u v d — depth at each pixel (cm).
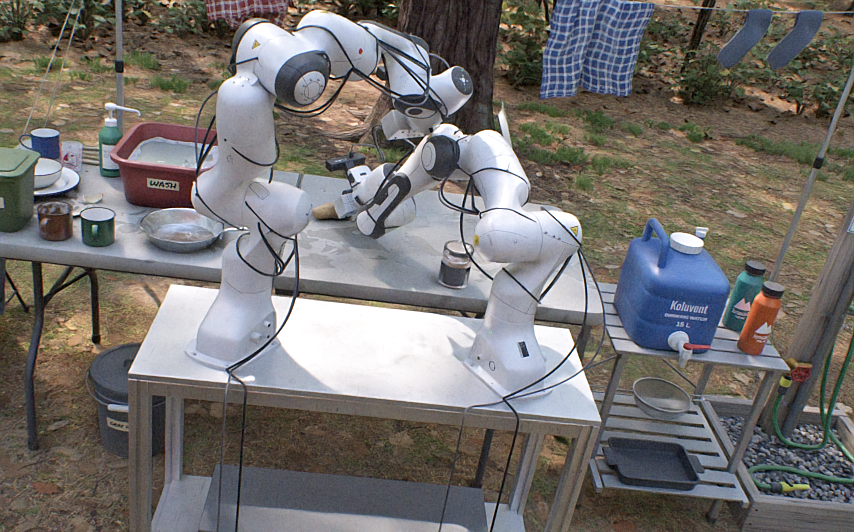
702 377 292.7
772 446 305.0
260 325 187.5
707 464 267.4
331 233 253.0
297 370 185.8
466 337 208.8
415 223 268.7
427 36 515.4
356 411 183.1
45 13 643.2
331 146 537.3
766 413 314.4
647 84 817.5
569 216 186.3
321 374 185.8
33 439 257.6
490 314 192.0
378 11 932.8
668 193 553.8
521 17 776.4
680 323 239.8
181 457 234.8
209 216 178.4
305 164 503.1
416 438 291.1
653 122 701.4
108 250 223.8
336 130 566.7
